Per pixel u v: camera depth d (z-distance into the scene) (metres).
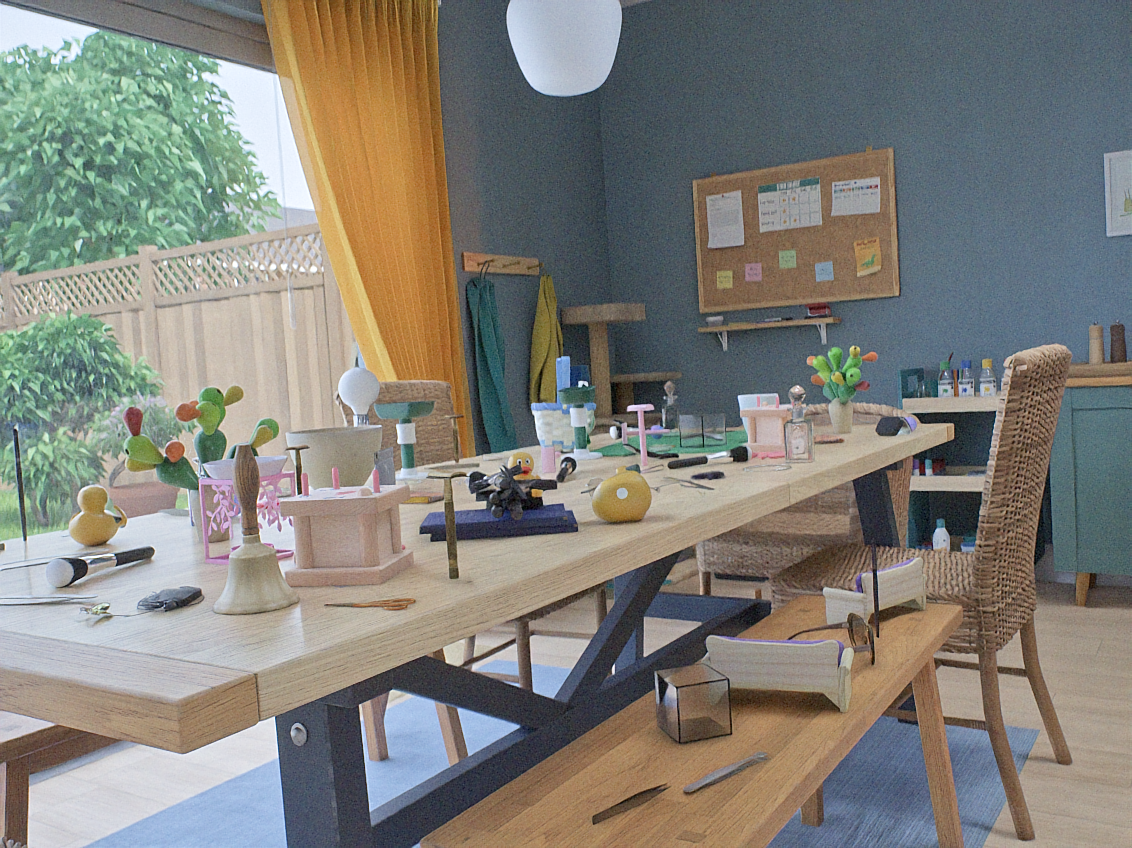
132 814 2.339
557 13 2.290
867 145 4.249
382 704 2.701
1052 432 2.169
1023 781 2.218
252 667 0.794
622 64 4.837
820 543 2.782
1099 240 3.815
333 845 0.978
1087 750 2.361
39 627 0.978
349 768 1.000
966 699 2.744
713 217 4.632
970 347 4.091
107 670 0.811
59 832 2.267
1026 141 3.923
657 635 3.569
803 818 2.068
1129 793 2.129
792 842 1.999
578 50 2.319
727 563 2.951
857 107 4.259
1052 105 3.865
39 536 1.615
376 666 0.888
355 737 1.012
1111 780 2.196
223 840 2.165
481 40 4.154
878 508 2.531
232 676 0.772
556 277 4.570
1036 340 3.958
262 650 0.843
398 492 1.140
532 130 4.441
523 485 1.392
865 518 2.553
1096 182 3.806
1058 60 3.842
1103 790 2.151
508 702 1.825
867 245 4.268
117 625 0.966
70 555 1.404
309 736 0.996
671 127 4.725
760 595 2.818
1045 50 3.863
